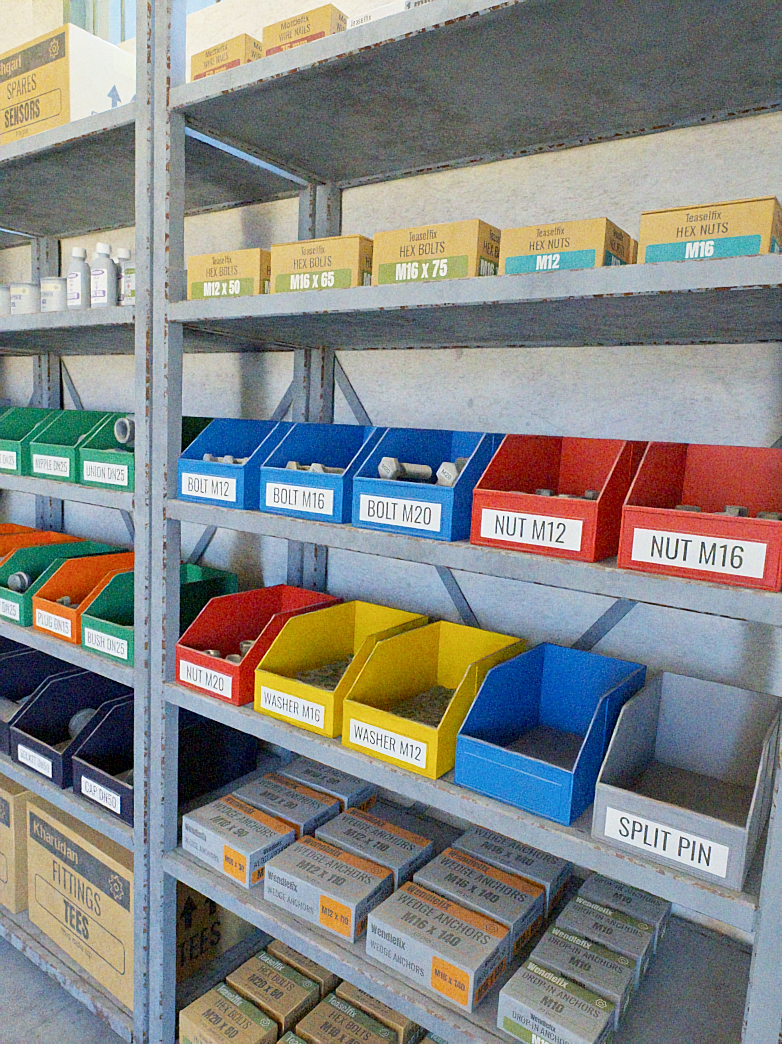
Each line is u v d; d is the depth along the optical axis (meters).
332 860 1.139
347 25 0.913
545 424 1.215
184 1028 1.291
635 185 1.100
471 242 0.837
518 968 1.015
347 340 1.307
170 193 1.090
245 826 1.221
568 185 1.159
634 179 1.100
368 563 1.453
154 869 1.248
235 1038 1.246
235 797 1.329
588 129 1.079
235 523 1.061
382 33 0.850
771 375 1.018
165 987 1.277
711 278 0.671
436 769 0.910
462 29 0.827
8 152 1.320
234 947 1.558
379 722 0.954
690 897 0.730
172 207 1.096
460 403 1.303
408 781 0.920
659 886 0.747
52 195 1.559
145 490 1.175
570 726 1.063
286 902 1.107
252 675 1.124
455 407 1.310
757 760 0.916
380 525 0.926
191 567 1.507
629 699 0.946
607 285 0.726
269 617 1.349
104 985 1.430
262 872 1.172
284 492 1.022
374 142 1.172
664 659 1.135
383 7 0.879
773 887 0.684
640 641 1.154
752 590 0.676
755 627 1.057
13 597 1.467
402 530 0.907
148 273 1.129
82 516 2.010
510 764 0.855
